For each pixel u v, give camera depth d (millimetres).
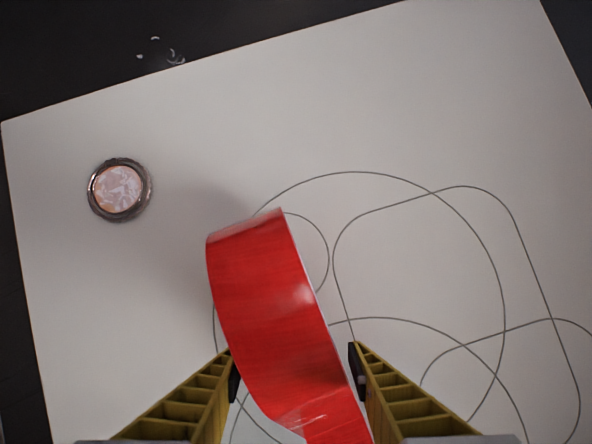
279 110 231
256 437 200
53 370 209
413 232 216
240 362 127
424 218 217
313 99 232
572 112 225
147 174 224
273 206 221
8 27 277
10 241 249
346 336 207
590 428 195
